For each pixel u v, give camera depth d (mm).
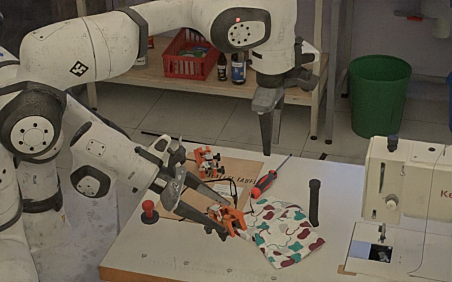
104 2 4152
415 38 3837
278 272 1745
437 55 3850
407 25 3815
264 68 1475
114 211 2183
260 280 1724
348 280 1718
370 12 3834
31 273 1419
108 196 2244
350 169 2088
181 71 3764
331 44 3380
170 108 3956
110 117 3890
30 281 1400
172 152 1671
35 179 1955
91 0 3999
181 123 3827
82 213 2178
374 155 1642
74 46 1290
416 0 3741
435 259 1770
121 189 3360
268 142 1571
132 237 1861
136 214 1937
